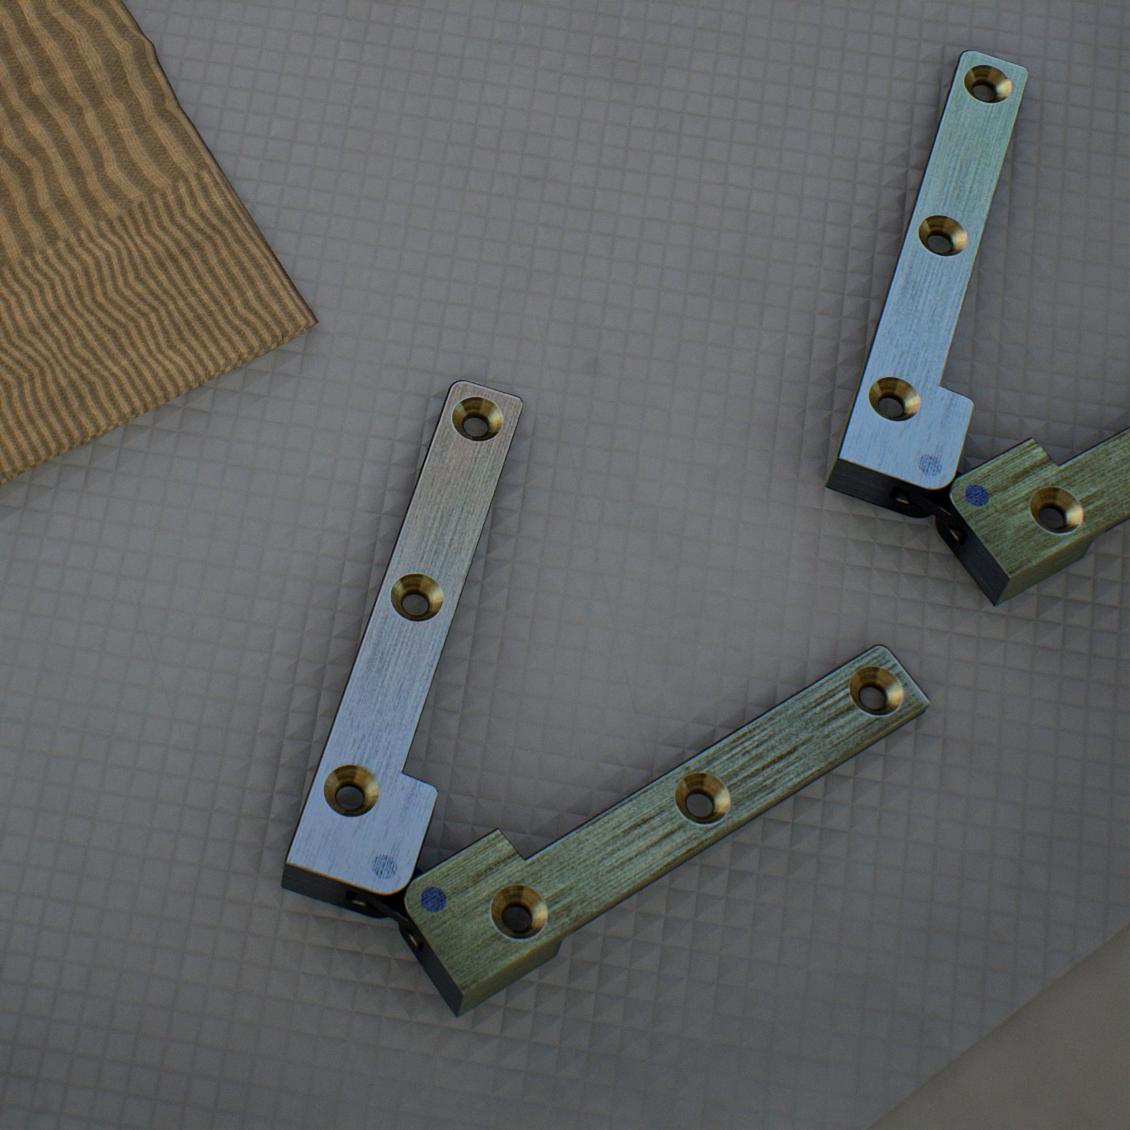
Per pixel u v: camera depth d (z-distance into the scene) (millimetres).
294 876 462
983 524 490
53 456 505
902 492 498
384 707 475
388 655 480
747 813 470
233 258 520
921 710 484
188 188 527
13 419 504
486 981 452
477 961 453
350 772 469
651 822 468
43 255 520
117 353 511
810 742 478
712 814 471
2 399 506
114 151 530
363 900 463
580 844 465
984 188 528
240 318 514
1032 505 493
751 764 475
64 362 510
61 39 541
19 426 504
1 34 542
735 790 472
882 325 510
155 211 524
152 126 533
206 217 524
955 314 512
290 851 460
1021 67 544
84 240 521
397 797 467
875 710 484
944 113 536
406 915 458
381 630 483
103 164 529
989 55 544
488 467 501
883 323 510
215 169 530
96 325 513
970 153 532
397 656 480
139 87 537
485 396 509
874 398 503
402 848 462
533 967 462
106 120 533
